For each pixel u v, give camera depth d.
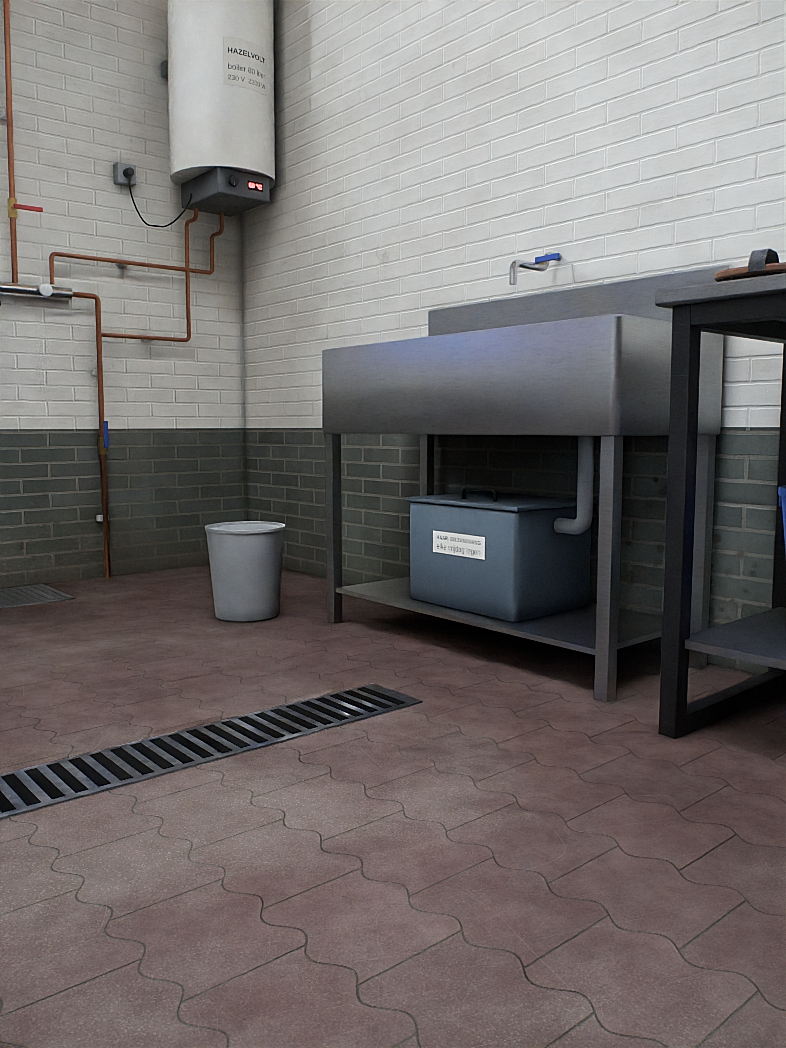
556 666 2.195
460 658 2.275
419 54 2.868
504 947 0.999
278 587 2.771
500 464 2.725
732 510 2.131
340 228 3.272
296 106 3.436
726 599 2.161
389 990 0.921
